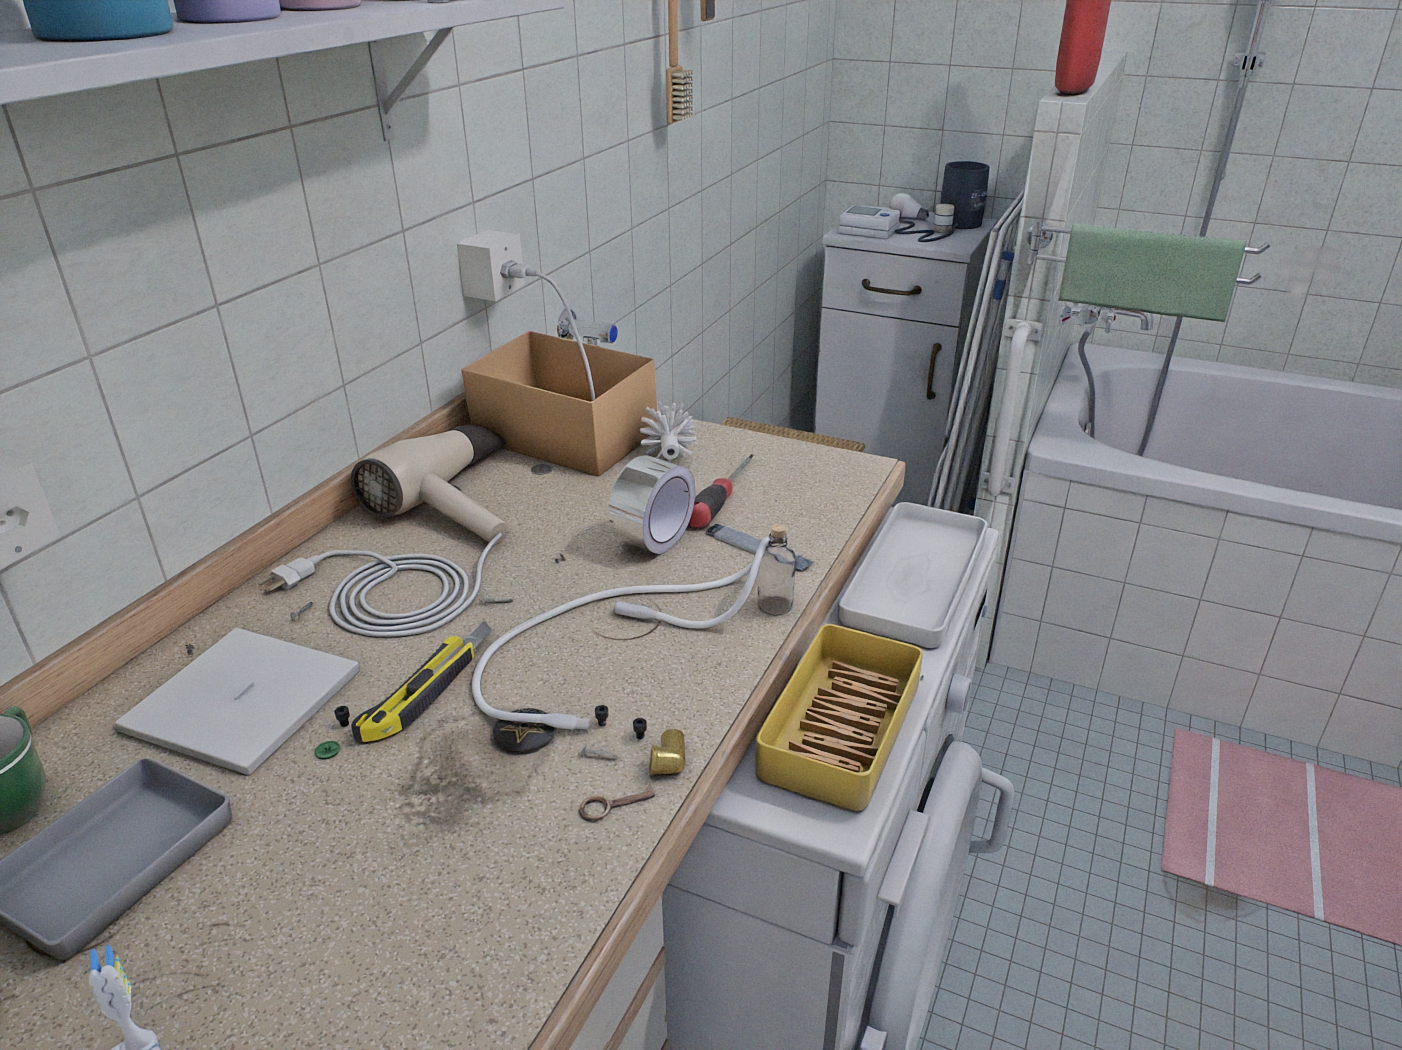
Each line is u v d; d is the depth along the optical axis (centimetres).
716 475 136.5
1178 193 241.9
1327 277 237.3
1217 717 225.4
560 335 168.1
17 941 76.2
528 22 143.0
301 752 92.8
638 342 195.3
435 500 124.2
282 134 108.8
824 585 114.8
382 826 85.4
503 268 140.8
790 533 124.1
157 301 99.5
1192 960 175.5
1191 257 174.7
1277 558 202.8
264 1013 71.2
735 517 127.3
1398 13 209.4
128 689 100.3
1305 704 215.2
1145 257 177.8
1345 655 206.5
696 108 196.1
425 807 87.2
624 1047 93.3
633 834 84.6
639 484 115.2
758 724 99.8
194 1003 71.9
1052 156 181.6
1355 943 178.2
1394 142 219.9
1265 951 176.9
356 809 87.0
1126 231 177.7
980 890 188.0
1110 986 171.4
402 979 73.4
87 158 90.1
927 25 247.1
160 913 78.2
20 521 87.0
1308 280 239.3
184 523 108.1
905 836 103.2
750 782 96.1
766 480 135.3
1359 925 180.7
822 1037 102.9
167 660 104.1
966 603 120.2
